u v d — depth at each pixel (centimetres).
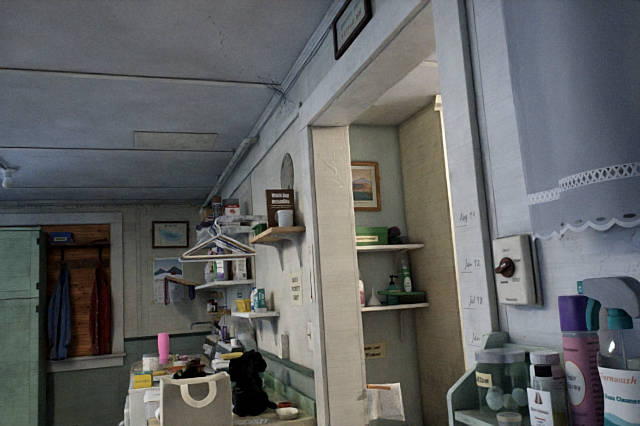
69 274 496.6
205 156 379.6
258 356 255.1
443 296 287.8
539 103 85.8
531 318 97.8
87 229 506.8
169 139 331.7
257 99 274.9
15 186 435.7
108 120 292.4
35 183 429.6
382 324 313.4
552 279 92.6
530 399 81.6
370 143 328.8
